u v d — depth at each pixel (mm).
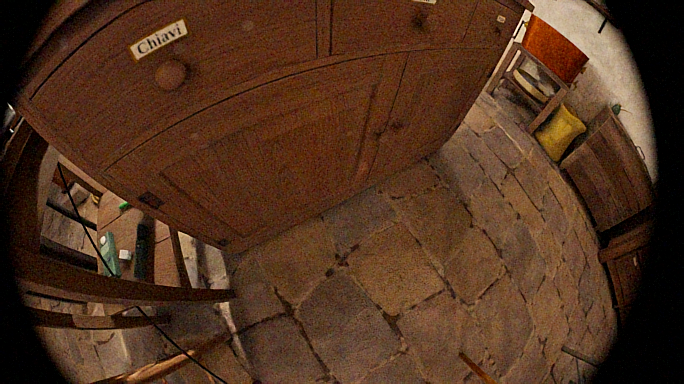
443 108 590
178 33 129
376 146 563
